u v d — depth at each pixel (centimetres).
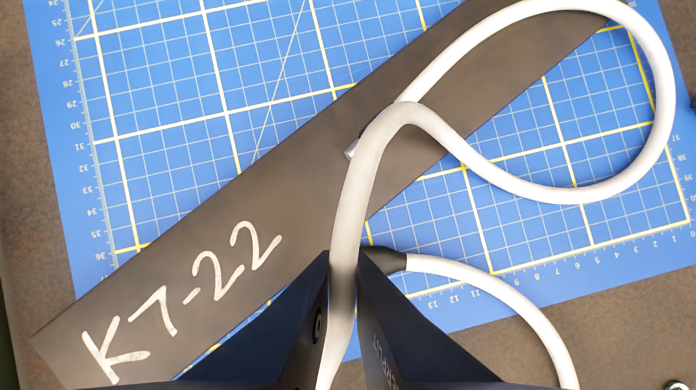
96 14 19.9
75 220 18.9
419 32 20.7
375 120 12.6
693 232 20.4
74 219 18.9
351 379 19.1
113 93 19.6
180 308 17.8
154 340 17.6
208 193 19.3
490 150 20.2
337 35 20.4
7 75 19.7
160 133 19.5
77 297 18.6
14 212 19.1
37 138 19.5
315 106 20.0
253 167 18.5
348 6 20.6
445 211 19.8
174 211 19.2
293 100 20.0
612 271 20.0
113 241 18.9
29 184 19.3
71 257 18.7
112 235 18.9
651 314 20.2
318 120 18.9
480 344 19.6
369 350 9.9
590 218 20.2
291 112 19.9
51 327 17.4
